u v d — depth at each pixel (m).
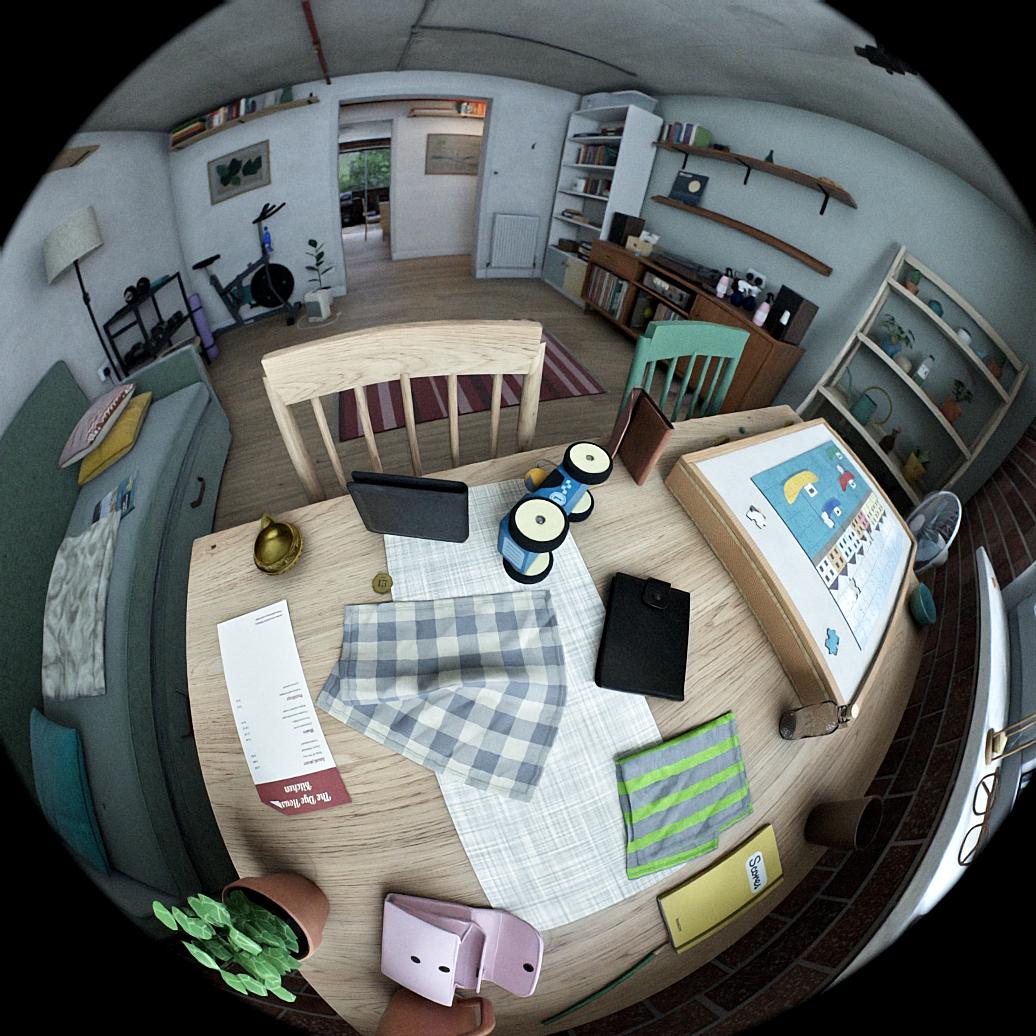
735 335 0.607
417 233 3.349
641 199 1.952
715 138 1.109
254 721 0.196
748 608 0.339
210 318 1.973
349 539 0.334
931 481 0.808
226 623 0.243
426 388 1.701
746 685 0.278
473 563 0.337
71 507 0.453
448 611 0.301
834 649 0.256
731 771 0.216
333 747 0.205
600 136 1.605
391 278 2.951
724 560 0.369
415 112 1.862
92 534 0.418
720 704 0.266
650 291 1.880
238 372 1.704
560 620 0.311
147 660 0.403
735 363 0.681
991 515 0.339
